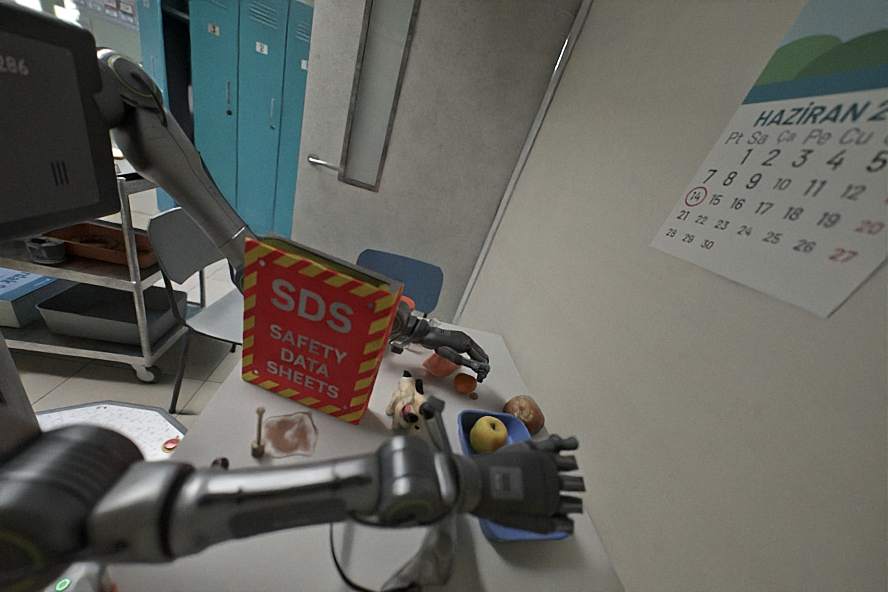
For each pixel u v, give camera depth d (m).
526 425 0.709
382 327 0.493
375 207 1.462
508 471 0.376
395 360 0.812
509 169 1.434
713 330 0.486
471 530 0.499
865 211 0.359
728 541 0.410
